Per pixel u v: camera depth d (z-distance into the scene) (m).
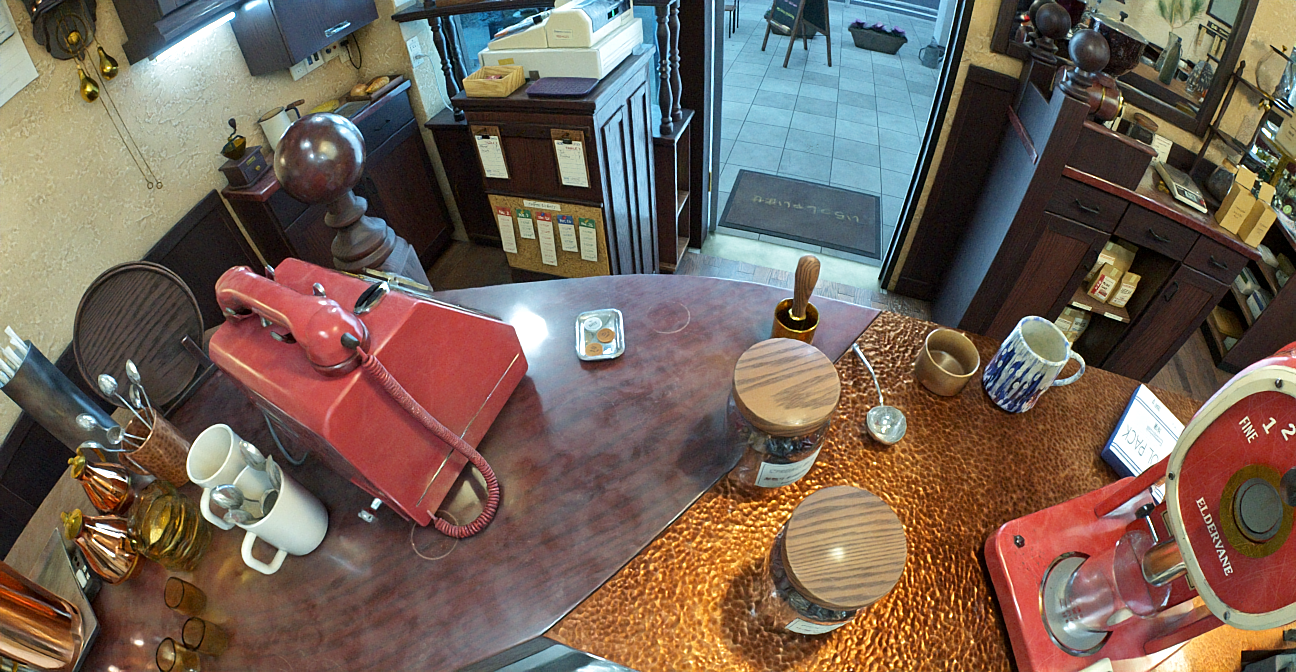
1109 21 0.766
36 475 0.802
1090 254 1.212
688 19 1.499
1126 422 0.476
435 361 0.439
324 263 1.654
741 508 0.494
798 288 0.529
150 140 1.037
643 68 1.360
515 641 0.420
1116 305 1.358
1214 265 0.978
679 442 0.546
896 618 0.407
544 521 0.496
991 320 1.573
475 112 1.232
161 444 0.475
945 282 1.847
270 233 1.458
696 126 1.824
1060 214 1.179
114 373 0.516
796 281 0.525
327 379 0.352
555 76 1.187
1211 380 1.611
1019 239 1.268
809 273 0.505
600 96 1.113
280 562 0.439
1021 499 0.463
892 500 0.483
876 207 2.466
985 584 0.413
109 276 0.479
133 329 0.534
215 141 1.278
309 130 0.489
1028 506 0.456
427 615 0.434
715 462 0.528
